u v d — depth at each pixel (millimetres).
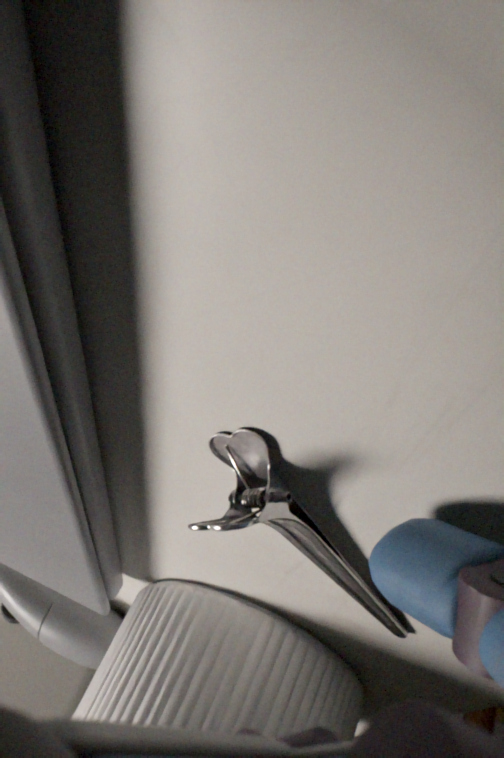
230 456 139
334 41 64
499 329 82
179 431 146
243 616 211
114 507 210
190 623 216
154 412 145
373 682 222
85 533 184
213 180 85
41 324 112
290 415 120
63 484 154
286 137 75
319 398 111
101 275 114
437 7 58
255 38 68
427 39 60
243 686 198
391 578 114
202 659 206
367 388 103
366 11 61
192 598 223
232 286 100
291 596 195
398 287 84
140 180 92
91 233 106
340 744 54
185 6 69
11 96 78
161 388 135
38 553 227
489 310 80
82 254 112
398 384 99
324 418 115
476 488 110
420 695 209
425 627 165
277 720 195
